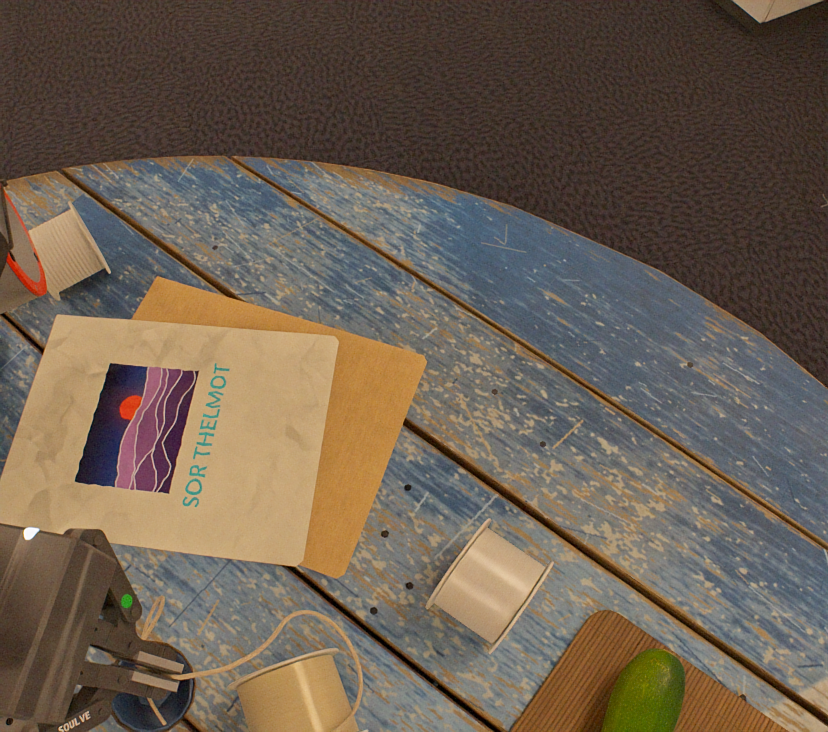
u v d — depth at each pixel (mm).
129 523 592
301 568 581
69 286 677
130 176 766
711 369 668
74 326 678
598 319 690
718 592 574
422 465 623
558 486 614
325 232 732
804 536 595
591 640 554
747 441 635
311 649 552
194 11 2050
